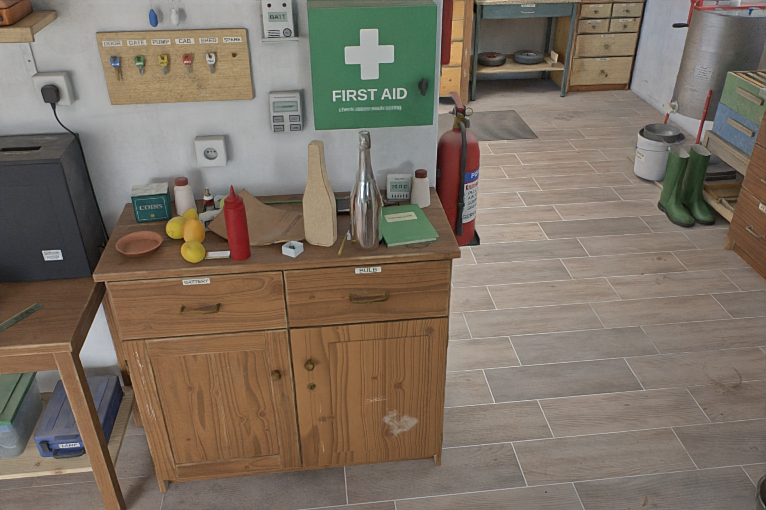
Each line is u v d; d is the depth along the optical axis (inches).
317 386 79.83
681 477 89.17
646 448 93.47
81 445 81.76
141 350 74.08
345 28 69.10
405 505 85.50
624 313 120.46
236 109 77.29
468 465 91.00
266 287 71.79
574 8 209.09
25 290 75.64
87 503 85.88
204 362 76.33
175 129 77.66
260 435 83.25
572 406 100.52
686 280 129.55
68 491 87.48
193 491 87.43
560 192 162.57
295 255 70.73
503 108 214.69
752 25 144.17
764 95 121.74
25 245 74.16
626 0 213.41
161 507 85.33
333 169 82.60
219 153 78.07
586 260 135.89
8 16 62.83
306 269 71.30
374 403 82.19
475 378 105.85
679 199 149.80
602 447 93.65
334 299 73.65
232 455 84.47
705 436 95.35
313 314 74.36
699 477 89.16
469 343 113.31
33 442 84.33
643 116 208.11
